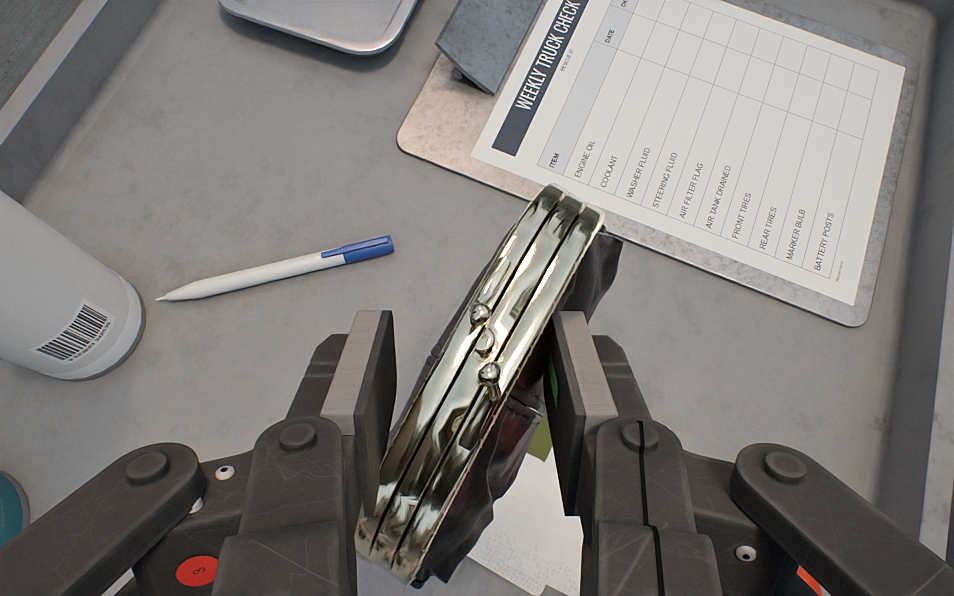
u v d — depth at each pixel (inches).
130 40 15.82
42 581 2.51
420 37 16.68
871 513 2.93
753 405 13.78
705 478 3.40
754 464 3.22
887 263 15.12
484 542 12.39
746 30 17.14
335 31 16.41
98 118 15.35
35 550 2.65
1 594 2.45
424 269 14.46
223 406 13.18
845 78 16.76
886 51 17.17
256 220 14.65
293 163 15.21
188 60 16.05
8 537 11.59
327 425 3.45
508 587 12.29
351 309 14.04
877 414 13.83
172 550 3.07
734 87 16.47
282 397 13.31
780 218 15.22
